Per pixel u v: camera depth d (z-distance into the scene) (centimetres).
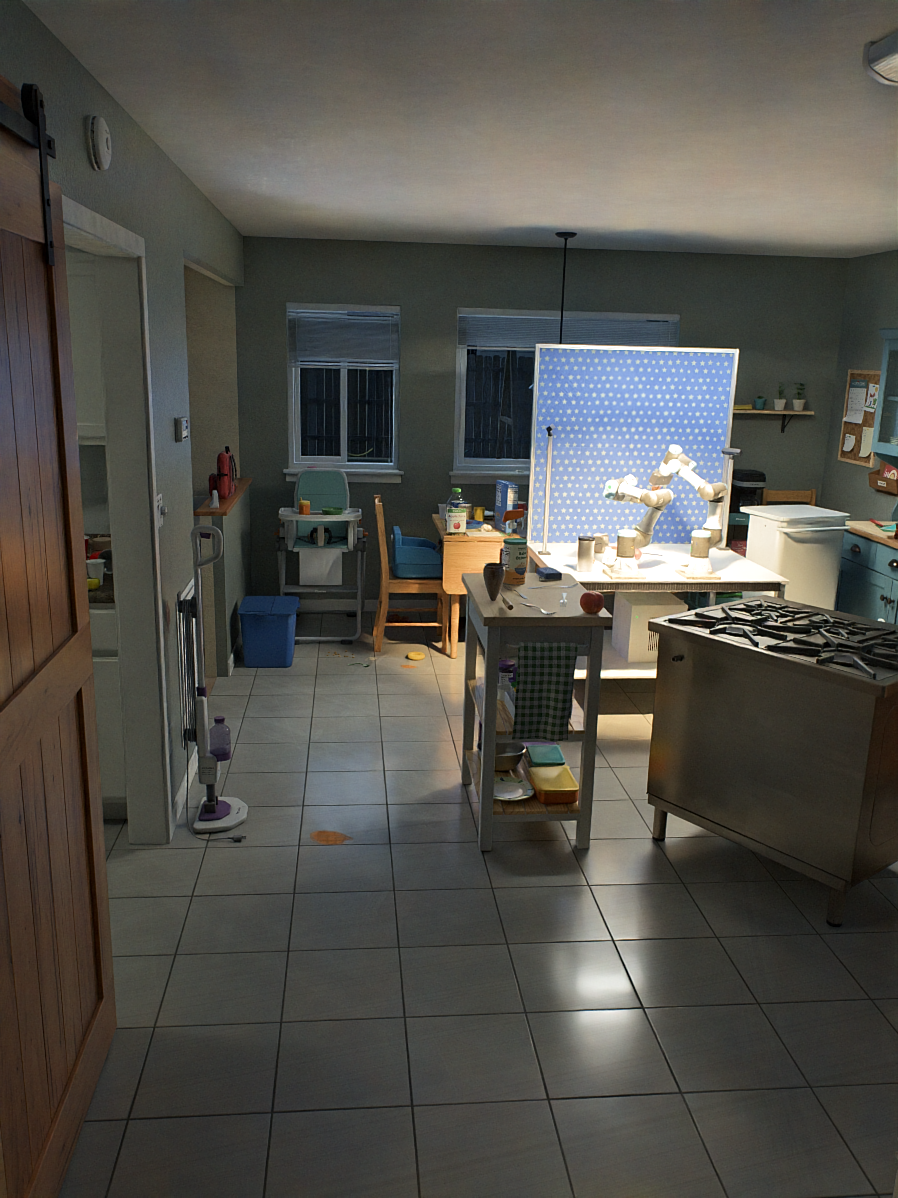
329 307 649.8
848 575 587.0
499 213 501.0
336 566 625.1
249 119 307.8
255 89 271.7
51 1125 211.5
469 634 408.0
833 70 239.9
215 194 462.5
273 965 297.5
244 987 286.9
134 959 298.7
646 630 518.3
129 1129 234.1
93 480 405.7
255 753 452.2
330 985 288.8
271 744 462.9
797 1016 280.5
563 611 351.7
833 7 197.2
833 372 691.5
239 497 593.4
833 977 298.7
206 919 320.5
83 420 369.1
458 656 603.9
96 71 257.8
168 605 372.3
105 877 254.5
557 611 351.4
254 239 635.0
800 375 689.9
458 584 577.6
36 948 202.2
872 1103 248.3
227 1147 229.5
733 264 666.8
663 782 371.8
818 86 254.2
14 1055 188.9
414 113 294.4
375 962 300.2
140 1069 253.4
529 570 569.0
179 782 396.7
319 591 616.8
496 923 322.4
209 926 316.6
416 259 647.2
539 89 264.1
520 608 354.3
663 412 558.9
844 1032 274.3
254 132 326.3
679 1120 241.2
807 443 702.5
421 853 366.1
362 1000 282.5
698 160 353.5
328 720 494.5
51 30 224.7
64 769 222.0
